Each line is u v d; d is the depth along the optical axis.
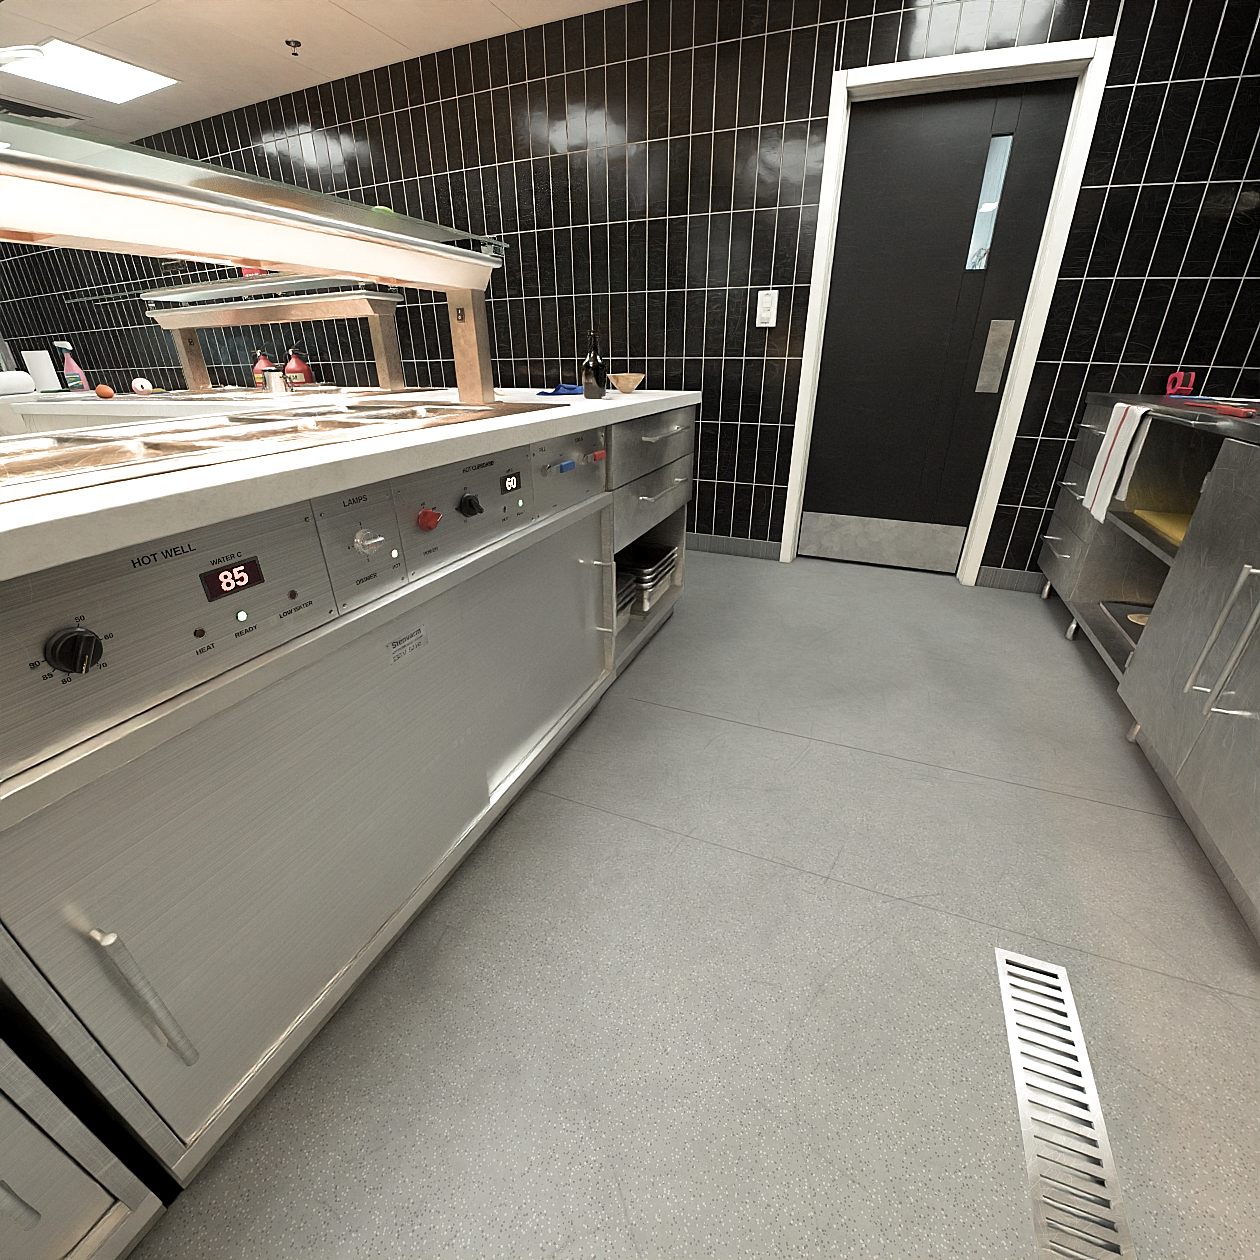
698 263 2.626
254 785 0.689
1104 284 2.108
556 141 2.632
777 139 2.312
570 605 1.453
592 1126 0.810
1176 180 1.911
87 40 2.387
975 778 1.489
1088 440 2.197
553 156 2.665
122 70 2.660
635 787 1.470
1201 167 1.872
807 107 2.229
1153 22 1.770
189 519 0.554
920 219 2.323
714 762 1.559
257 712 0.677
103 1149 0.575
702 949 1.063
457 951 1.060
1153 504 1.937
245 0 2.190
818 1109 0.826
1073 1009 0.947
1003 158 3.433
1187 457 1.846
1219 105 1.792
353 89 2.884
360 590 0.814
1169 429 1.835
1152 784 1.455
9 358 3.314
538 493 1.213
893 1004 0.964
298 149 3.144
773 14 2.143
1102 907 1.127
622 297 2.822
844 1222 0.709
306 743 0.751
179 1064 0.649
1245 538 1.170
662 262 2.683
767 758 1.573
